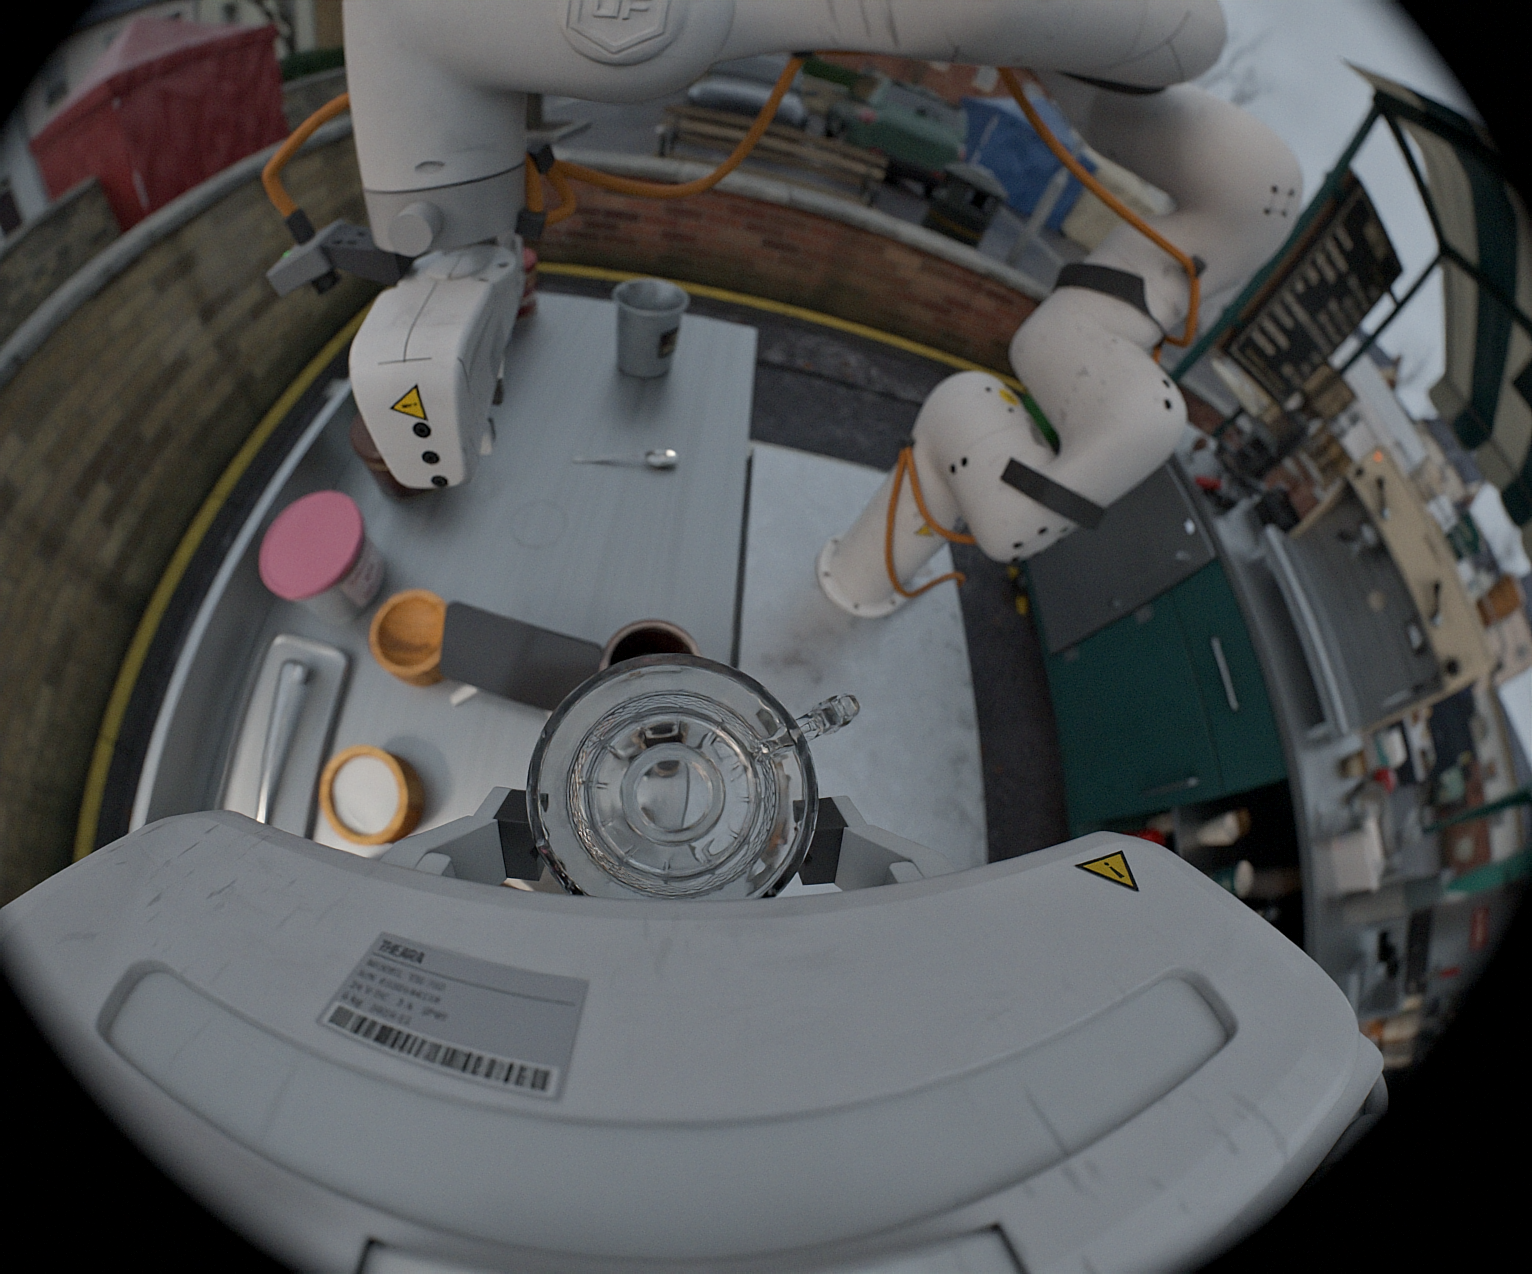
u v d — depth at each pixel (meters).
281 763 0.302
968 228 2.768
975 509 0.342
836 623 0.562
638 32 0.088
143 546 0.849
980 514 0.337
